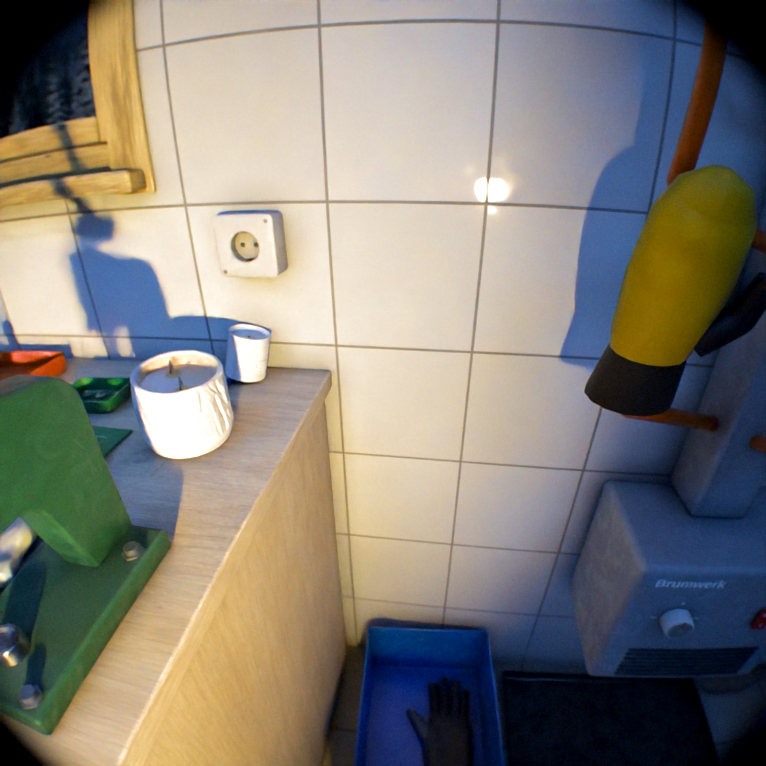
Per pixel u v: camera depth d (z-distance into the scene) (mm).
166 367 488
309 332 642
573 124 468
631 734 834
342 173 528
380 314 614
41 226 606
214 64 478
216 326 656
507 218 531
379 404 689
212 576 336
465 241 551
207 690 346
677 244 334
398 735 860
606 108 455
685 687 912
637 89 439
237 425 529
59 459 274
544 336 600
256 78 483
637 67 428
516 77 453
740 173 462
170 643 284
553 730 857
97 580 302
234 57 473
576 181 499
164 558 350
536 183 506
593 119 463
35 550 347
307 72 475
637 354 414
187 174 549
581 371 619
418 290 590
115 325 678
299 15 444
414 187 527
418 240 558
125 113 509
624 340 413
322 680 780
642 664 631
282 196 551
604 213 512
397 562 869
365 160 518
